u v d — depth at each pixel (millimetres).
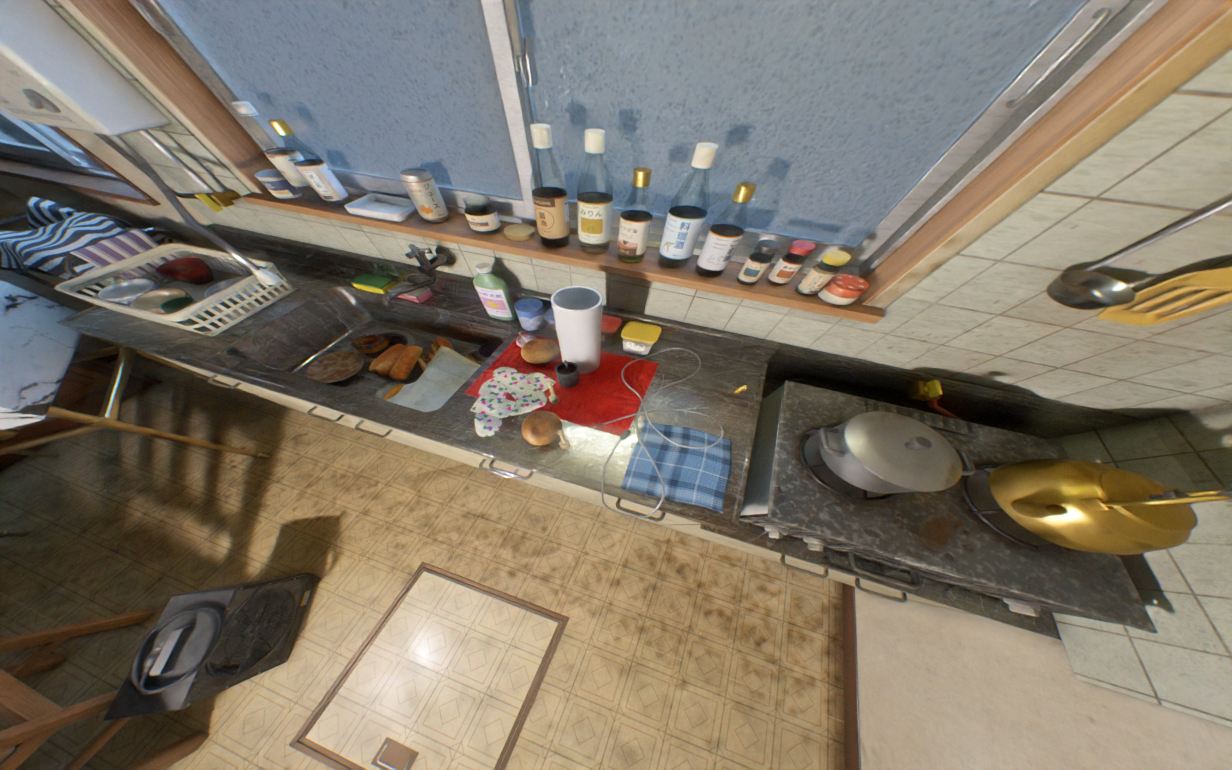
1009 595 567
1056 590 512
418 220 748
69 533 1184
